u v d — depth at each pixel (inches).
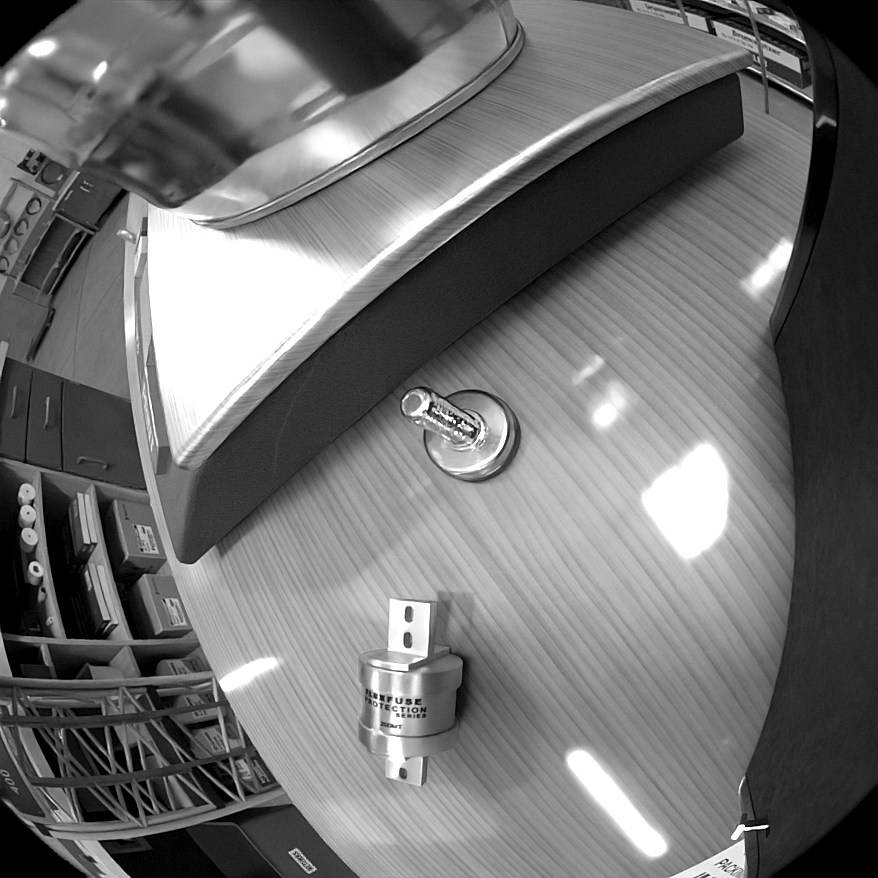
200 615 7.08
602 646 4.26
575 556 4.68
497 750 4.36
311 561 6.21
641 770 3.50
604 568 4.50
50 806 12.31
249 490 5.91
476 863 3.76
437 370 6.03
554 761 4.02
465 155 3.68
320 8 2.14
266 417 4.93
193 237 5.86
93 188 140.37
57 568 54.14
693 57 2.75
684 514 4.24
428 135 4.01
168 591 51.04
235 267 4.87
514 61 3.87
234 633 6.60
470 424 4.90
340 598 5.85
